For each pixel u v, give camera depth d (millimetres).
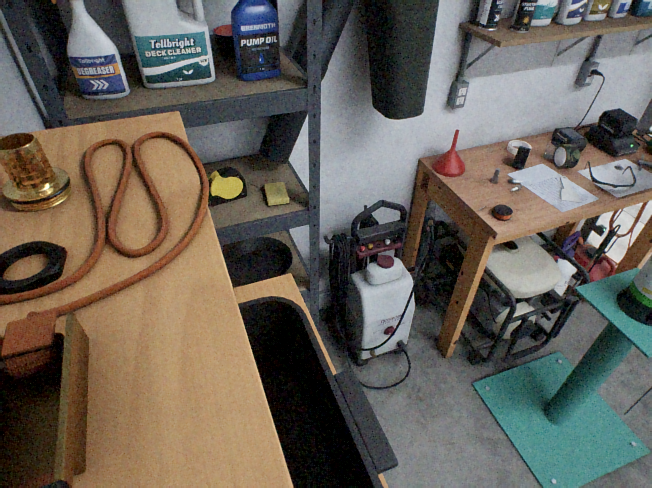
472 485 1706
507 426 1875
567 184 1774
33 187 358
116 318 282
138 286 303
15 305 289
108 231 339
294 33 1388
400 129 1793
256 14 1009
